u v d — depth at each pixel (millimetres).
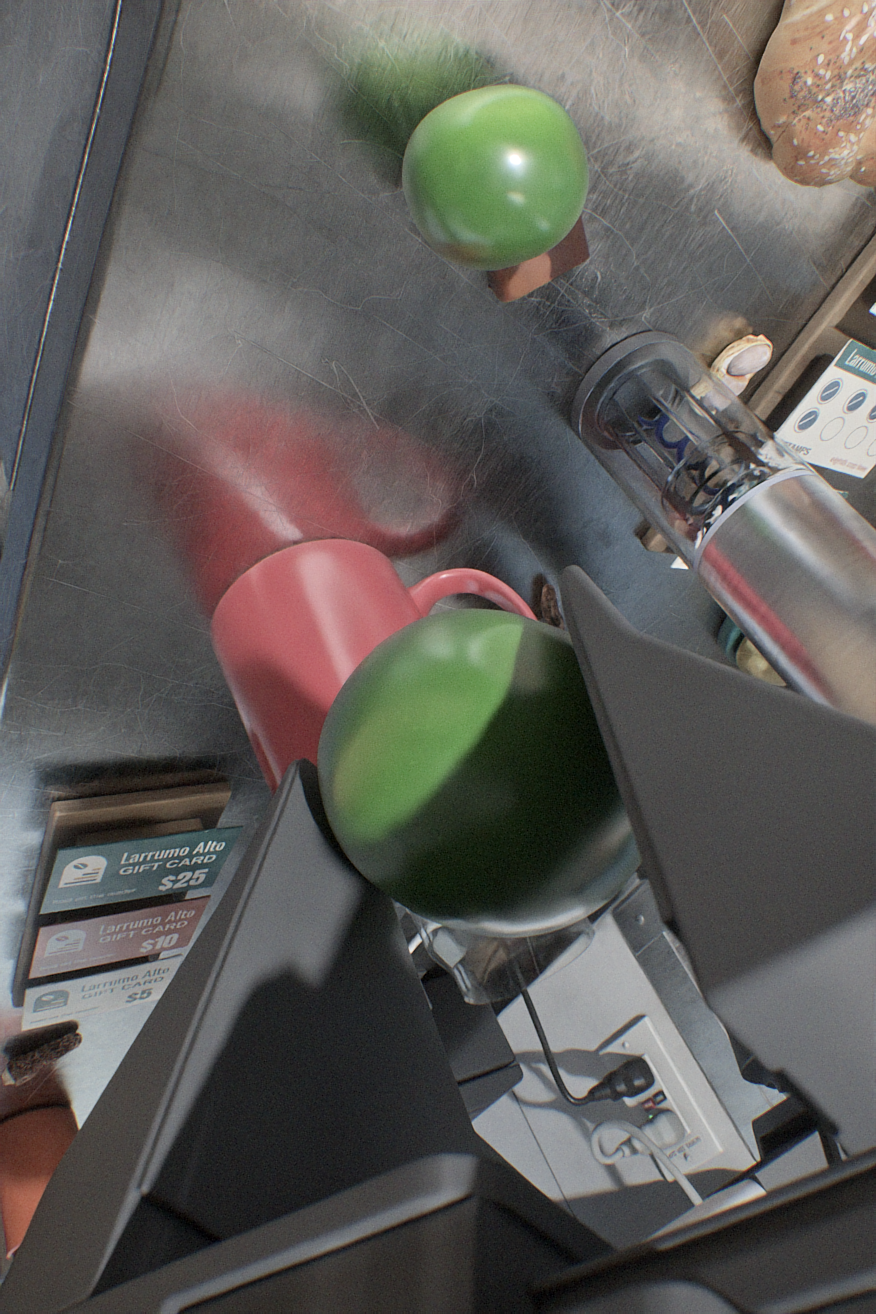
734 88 274
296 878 123
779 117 269
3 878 427
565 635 124
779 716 70
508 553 405
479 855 110
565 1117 815
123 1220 79
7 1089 621
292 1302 60
